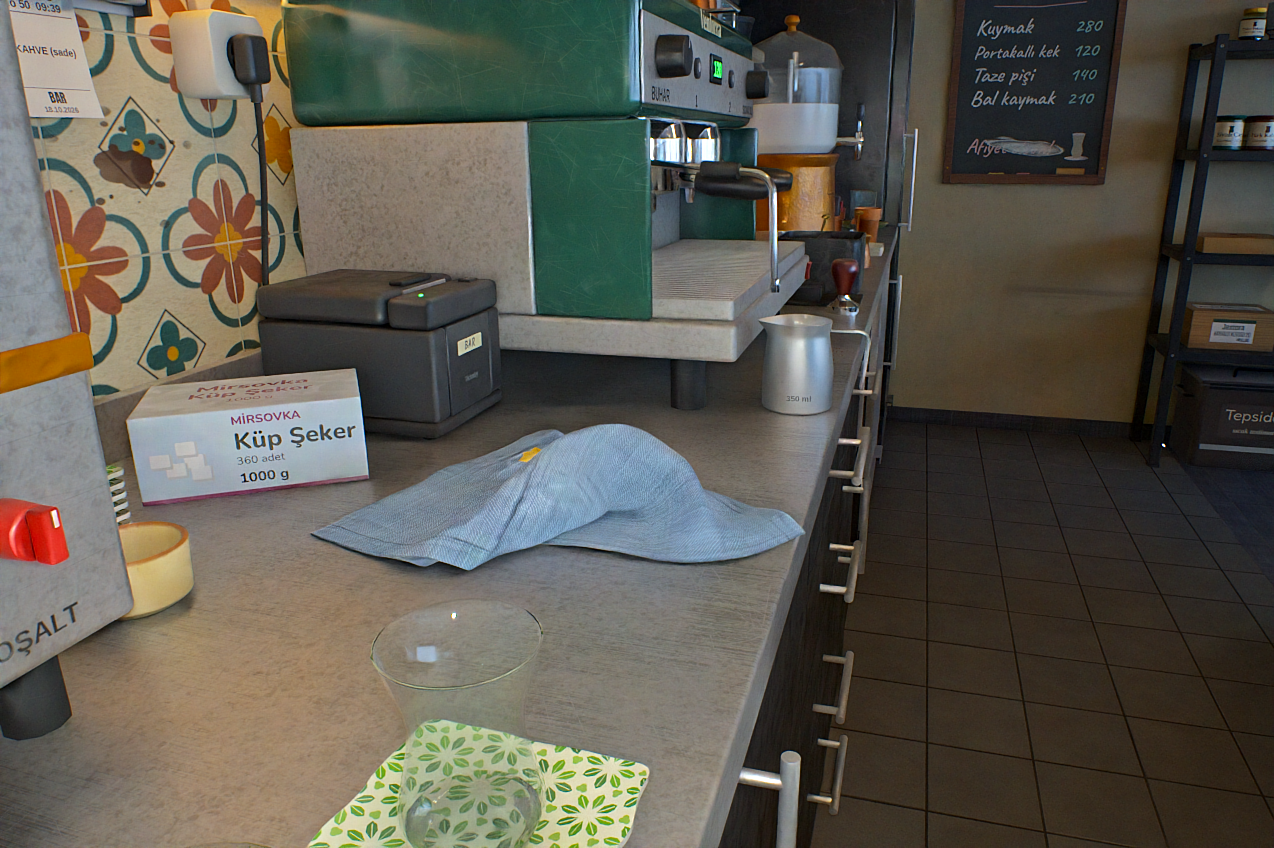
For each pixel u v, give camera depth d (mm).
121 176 813
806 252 1659
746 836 652
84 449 412
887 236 2708
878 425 3283
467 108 906
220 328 950
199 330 922
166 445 706
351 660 496
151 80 837
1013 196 3487
